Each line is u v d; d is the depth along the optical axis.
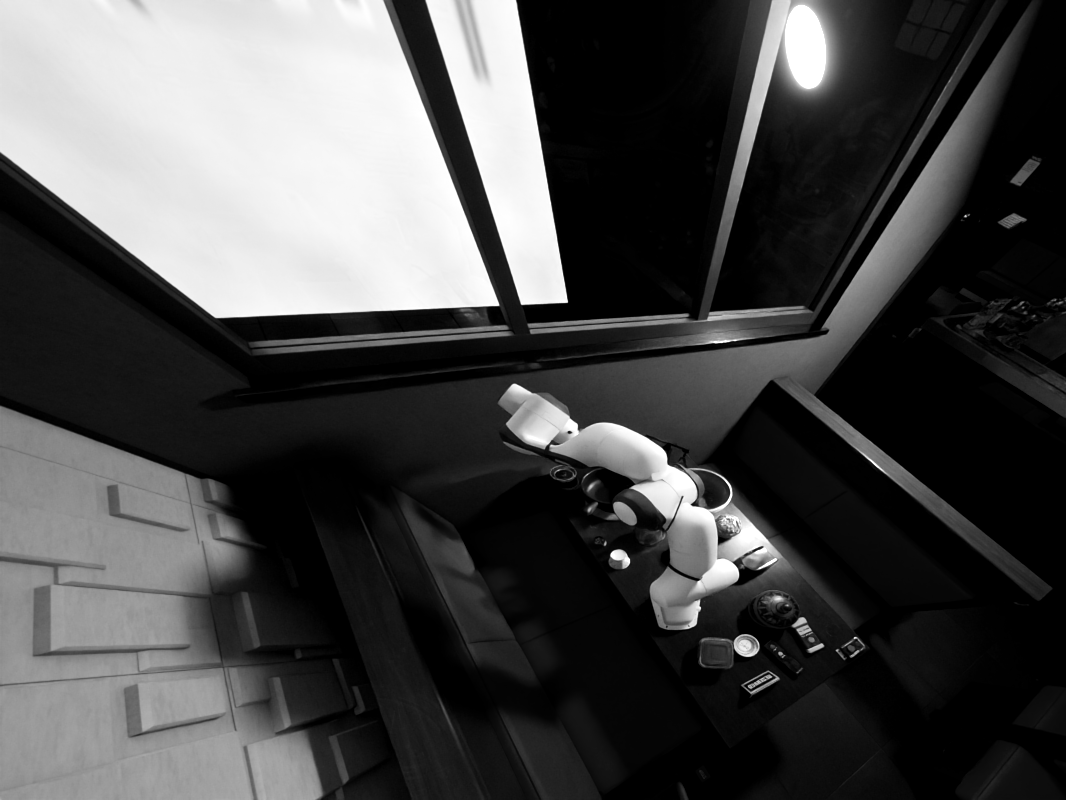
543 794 0.653
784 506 1.747
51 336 0.434
